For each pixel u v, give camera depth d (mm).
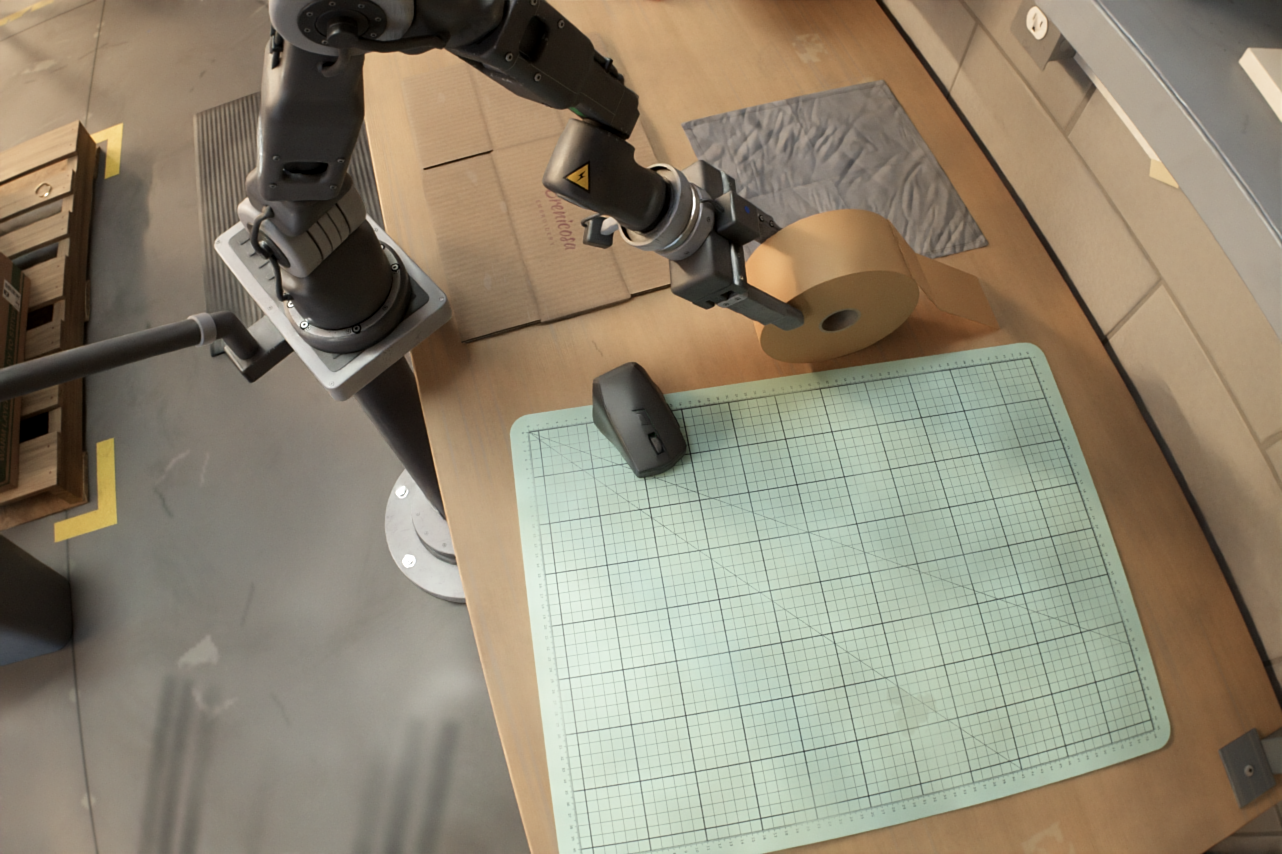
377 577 1677
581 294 882
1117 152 765
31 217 2119
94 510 1740
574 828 668
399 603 1654
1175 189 703
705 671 722
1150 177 731
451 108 1003
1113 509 780
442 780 1509
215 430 1821
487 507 791
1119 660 715
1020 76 879
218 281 1985
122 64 2381
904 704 706
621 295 881
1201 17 374
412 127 996
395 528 1672
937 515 779
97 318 1960
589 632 738
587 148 551
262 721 1552
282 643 1619
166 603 1652
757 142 980
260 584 1670
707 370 850
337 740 1539
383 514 1734
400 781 1508
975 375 842
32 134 2270
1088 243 855
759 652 729
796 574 758
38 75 2395
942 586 750
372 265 730
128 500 1750
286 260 650
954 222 928
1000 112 936
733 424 822
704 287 646
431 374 852
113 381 1881
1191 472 786
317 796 1493
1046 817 661
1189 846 640
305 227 602
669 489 794
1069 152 838
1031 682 710
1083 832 654
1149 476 794
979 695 707
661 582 757
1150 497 784
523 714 710
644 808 674
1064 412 823
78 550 1700
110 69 2375
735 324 873
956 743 690
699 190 630
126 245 2057
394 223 936
